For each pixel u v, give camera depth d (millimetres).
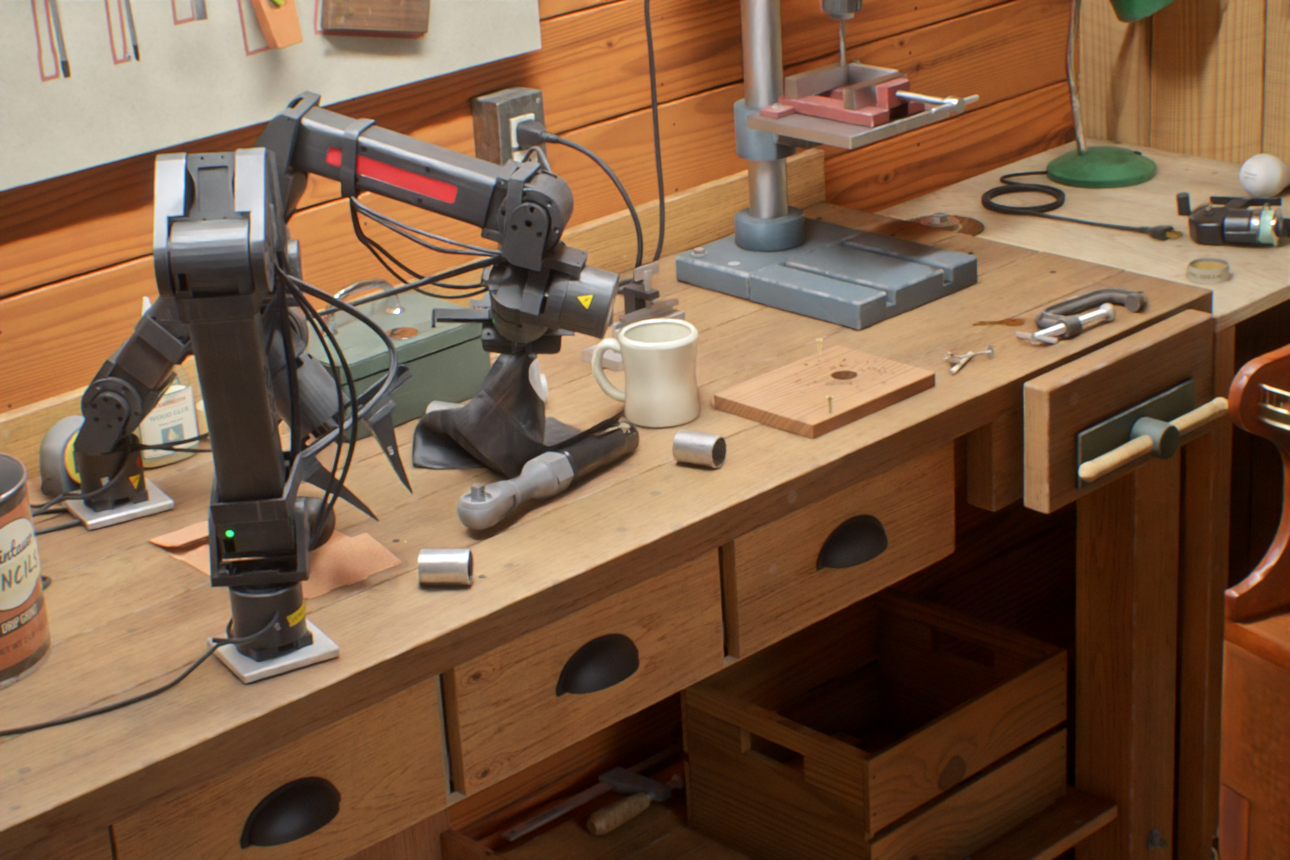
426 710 2224
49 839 1937
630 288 2783
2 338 2526
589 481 2473
